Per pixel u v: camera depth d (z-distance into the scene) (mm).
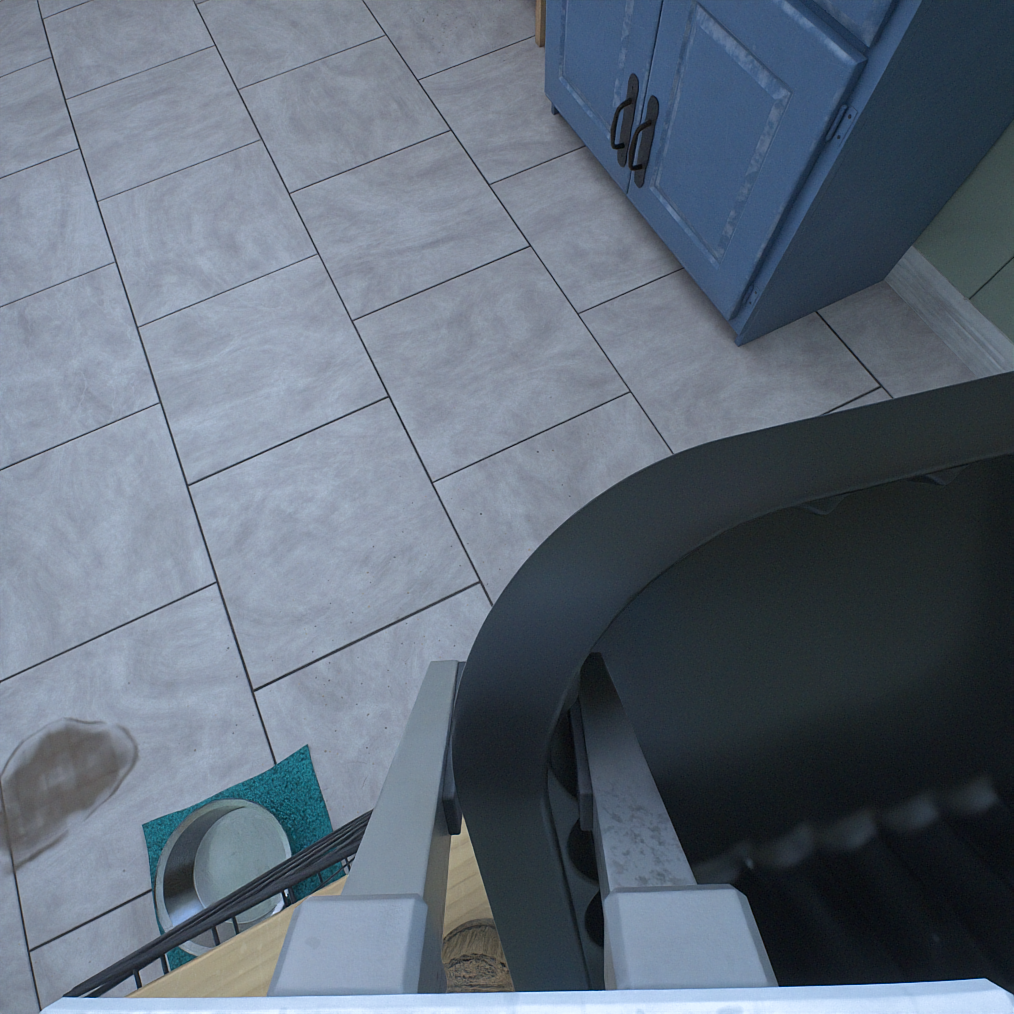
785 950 154
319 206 1409
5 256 1410
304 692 1006
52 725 1010
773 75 798
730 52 842
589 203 1363
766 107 826
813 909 164
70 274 1378
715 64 876
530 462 1136
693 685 157
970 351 1136
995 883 159
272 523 1122
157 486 1164
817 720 167
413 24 1637
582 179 1392
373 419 1190
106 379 1264
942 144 872
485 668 81
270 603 1066
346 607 1055
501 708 83
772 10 749
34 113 1595
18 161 1529
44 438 1219
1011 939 149
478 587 1054
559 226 1344
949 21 649
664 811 78
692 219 1091
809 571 151
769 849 178
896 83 703
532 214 1361
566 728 120
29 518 1156
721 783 169
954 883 163
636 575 79
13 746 1001
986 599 162
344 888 72
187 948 816
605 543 77
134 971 337
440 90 1532
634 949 61
